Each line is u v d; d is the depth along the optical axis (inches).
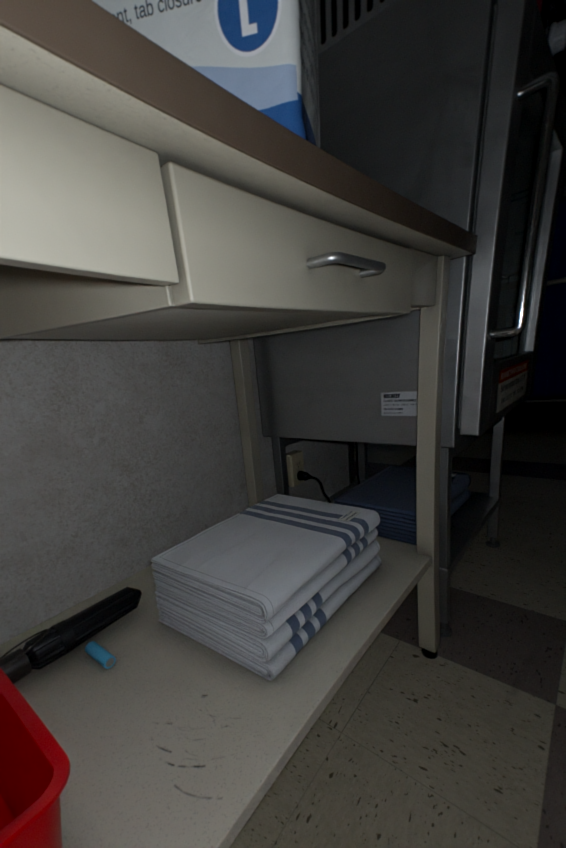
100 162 10.71
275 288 15.93
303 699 22.33
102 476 35.67
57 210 10.03
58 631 27.04
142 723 22.04
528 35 28.48
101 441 35.28
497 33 27.86
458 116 29.82
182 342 40.78
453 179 30.72
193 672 24.92
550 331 119.35
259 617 22.90
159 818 17.78
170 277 12.46
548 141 28.38
